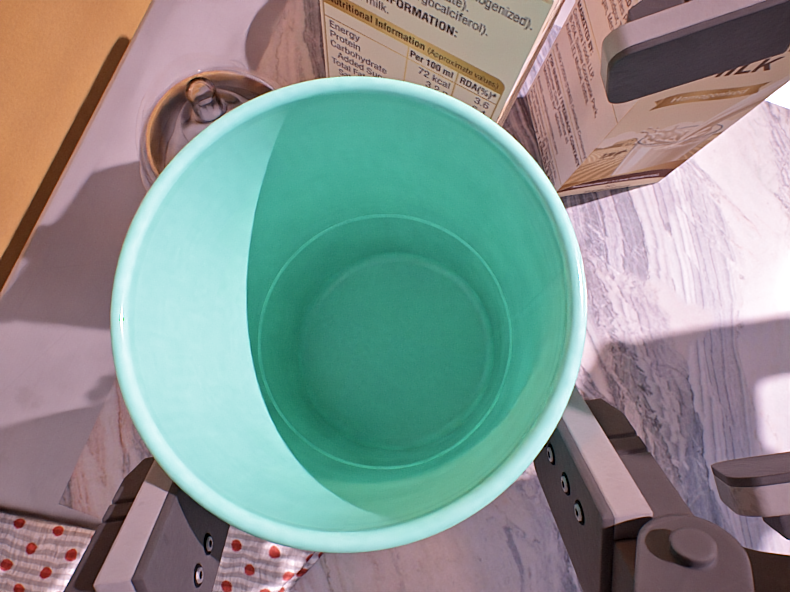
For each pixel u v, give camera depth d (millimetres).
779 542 329
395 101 98
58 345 326
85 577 83
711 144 377
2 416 316
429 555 316
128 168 349
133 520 86
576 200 363
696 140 308
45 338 326
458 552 317
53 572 294
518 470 84
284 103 98
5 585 292
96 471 313
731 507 107
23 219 507
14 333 325
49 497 310
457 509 83
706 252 362
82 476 312
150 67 363
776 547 329
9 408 317
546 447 103
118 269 94
